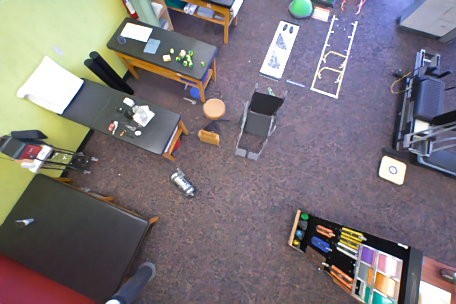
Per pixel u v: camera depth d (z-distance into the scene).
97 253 1.999
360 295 1.307
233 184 2.684
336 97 3.072
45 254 1.994
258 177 2.713
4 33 1.555
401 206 2.614
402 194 2.658
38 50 1.822
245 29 3.445
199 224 2.538
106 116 2.137
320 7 3.599
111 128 2.089
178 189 2.495
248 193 2.651
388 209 2.602
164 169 2.738
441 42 3.387
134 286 1.915
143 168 2.740
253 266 2.405
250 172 2.732
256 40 3.379
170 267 2.397
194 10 3.092
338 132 2.907
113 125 2.099
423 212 2.594
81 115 2.139
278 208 2.599
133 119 2.128
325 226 1.987
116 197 2.628
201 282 2.354
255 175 2.721
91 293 1.901
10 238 2.035
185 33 3.414
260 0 3.640
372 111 3.007
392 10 3.587
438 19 3.081
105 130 2.093
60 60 2.046
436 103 2.512
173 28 3.443
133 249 2.012
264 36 3.404
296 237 2.383
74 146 2.651
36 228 2.063
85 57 2.306
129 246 2.019
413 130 2.510
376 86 3.133
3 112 1.745
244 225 2.537
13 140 1.788
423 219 2.569
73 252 2.001
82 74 2.353
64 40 2.008
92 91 2.223
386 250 1.251
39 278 2.085
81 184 2.674
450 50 3.340
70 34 2.043
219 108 2.386
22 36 1.670
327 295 2.323
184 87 3.110
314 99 3.061
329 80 3.160
